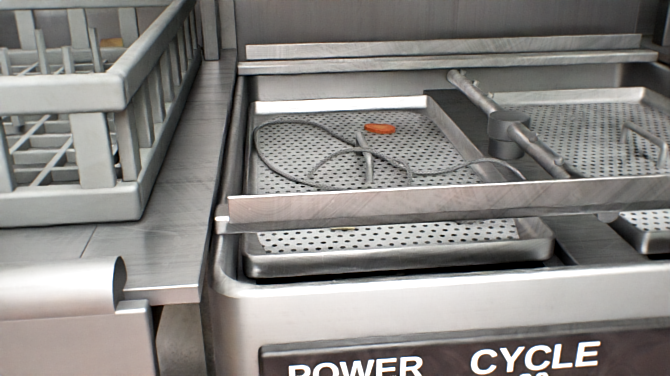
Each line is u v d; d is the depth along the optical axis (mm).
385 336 405
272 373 395
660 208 483
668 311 423
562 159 575
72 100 404
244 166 730
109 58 868
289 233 569
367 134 814
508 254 520
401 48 925
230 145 626
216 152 567
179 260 394
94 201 431
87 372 357
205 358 1121
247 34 935
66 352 350
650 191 462
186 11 747
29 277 339
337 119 873
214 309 403
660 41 971
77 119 411
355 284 394
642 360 422
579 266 411
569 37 944
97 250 406
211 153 565
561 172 568
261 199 433
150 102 507
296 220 442
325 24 941
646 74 952
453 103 911
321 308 394
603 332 410
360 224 461
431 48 929
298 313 394
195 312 1197
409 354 400
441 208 450
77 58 864
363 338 403
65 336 346
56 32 952
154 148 506
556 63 924
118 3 842
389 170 703
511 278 402
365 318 400
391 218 462
